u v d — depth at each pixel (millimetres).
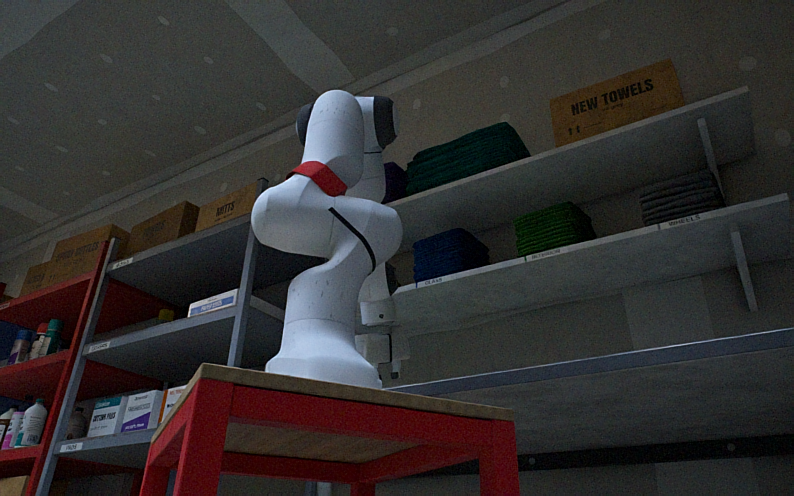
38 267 3095
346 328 863
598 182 1819
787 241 1468
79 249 2830
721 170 1720
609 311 1721
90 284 2512
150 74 2749
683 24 2007
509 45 2422
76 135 3156
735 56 1851
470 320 1962
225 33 2527
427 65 2651
